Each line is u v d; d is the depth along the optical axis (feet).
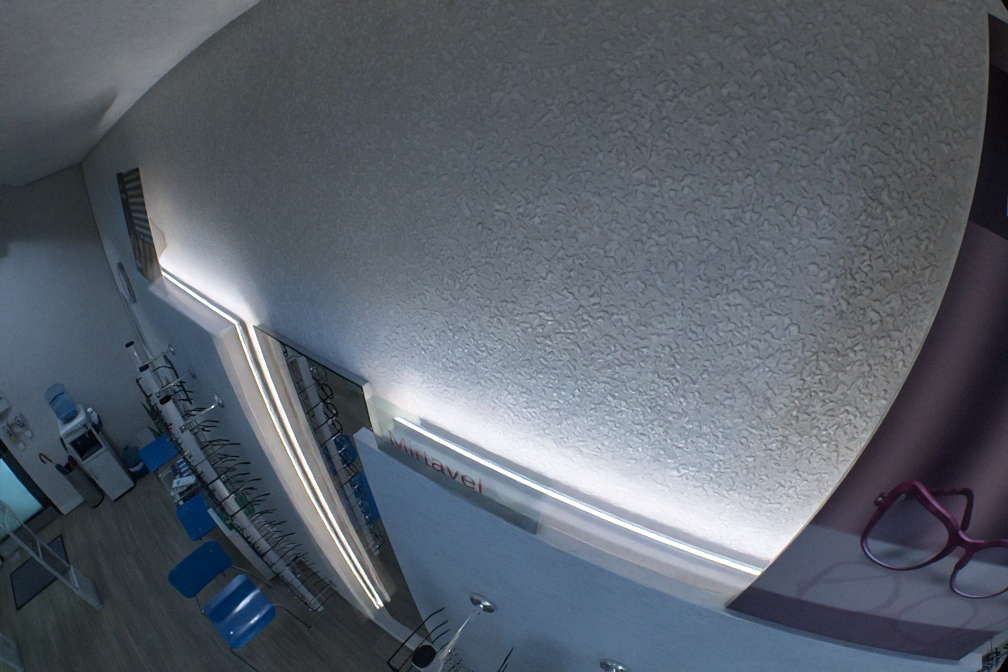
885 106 0.393
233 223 1.926
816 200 0.565
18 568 5.549
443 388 1.486
